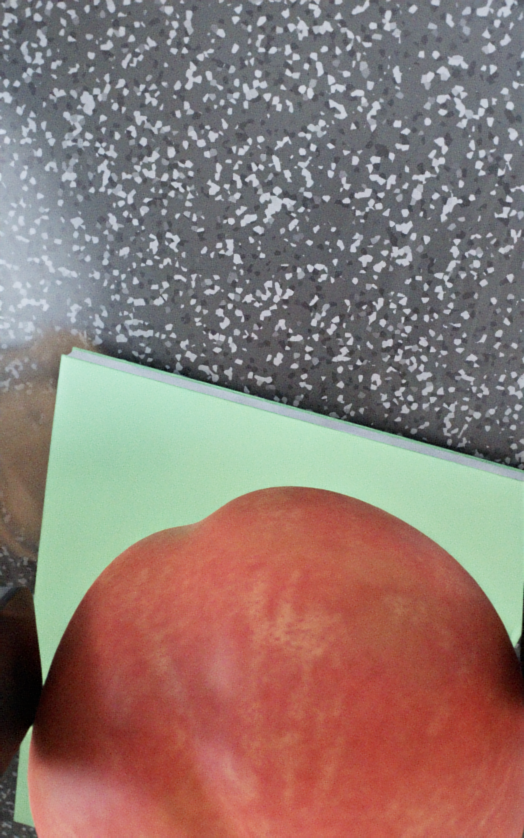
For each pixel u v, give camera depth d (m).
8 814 0.294
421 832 0.074
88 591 0.106
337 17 0.162
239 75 0.169
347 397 0.200
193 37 0.167
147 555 0.103
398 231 0.180
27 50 0.172
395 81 0.166
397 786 0.073
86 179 0.184
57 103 0.177
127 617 0.090
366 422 0.202
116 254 0.191
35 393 0.209
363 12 0.161
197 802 0.077
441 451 0.201
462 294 0.185
